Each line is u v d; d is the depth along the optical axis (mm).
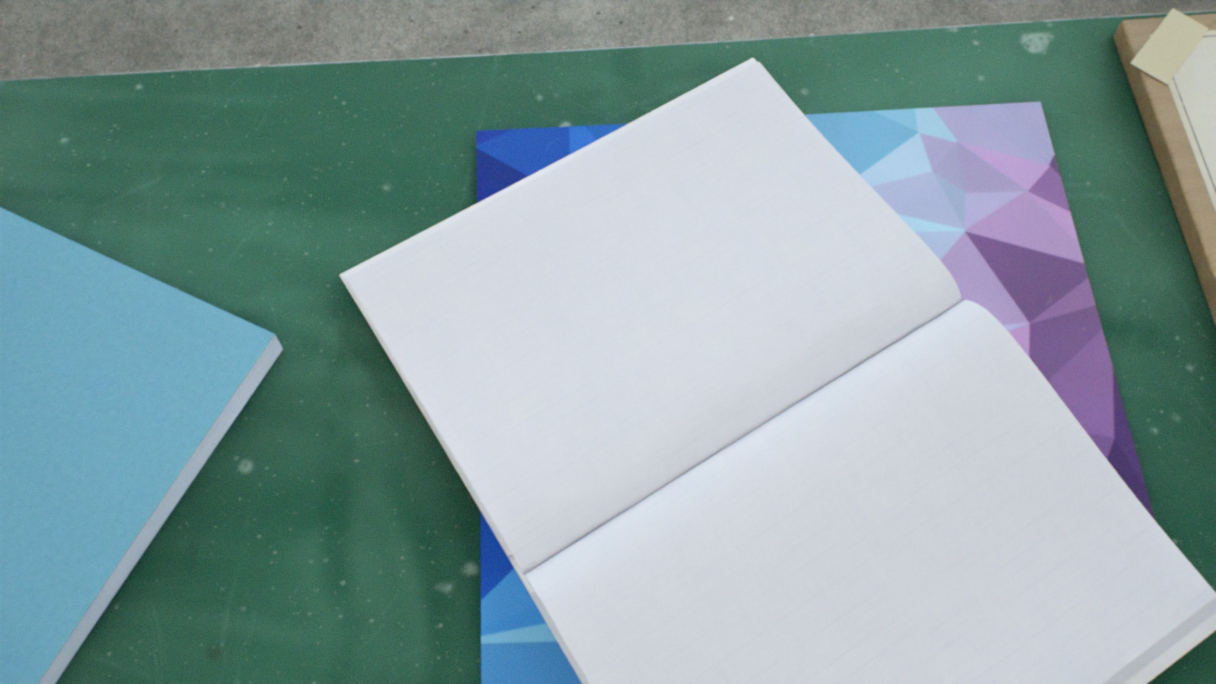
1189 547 426
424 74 514
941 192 487
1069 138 504
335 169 491
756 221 470
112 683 398
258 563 417
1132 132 506
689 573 398
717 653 390
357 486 430
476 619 410
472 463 419
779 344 440
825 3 1536
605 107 508
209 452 433
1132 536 416
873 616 399
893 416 424
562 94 510
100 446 424
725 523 406
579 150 491
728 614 395
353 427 440
